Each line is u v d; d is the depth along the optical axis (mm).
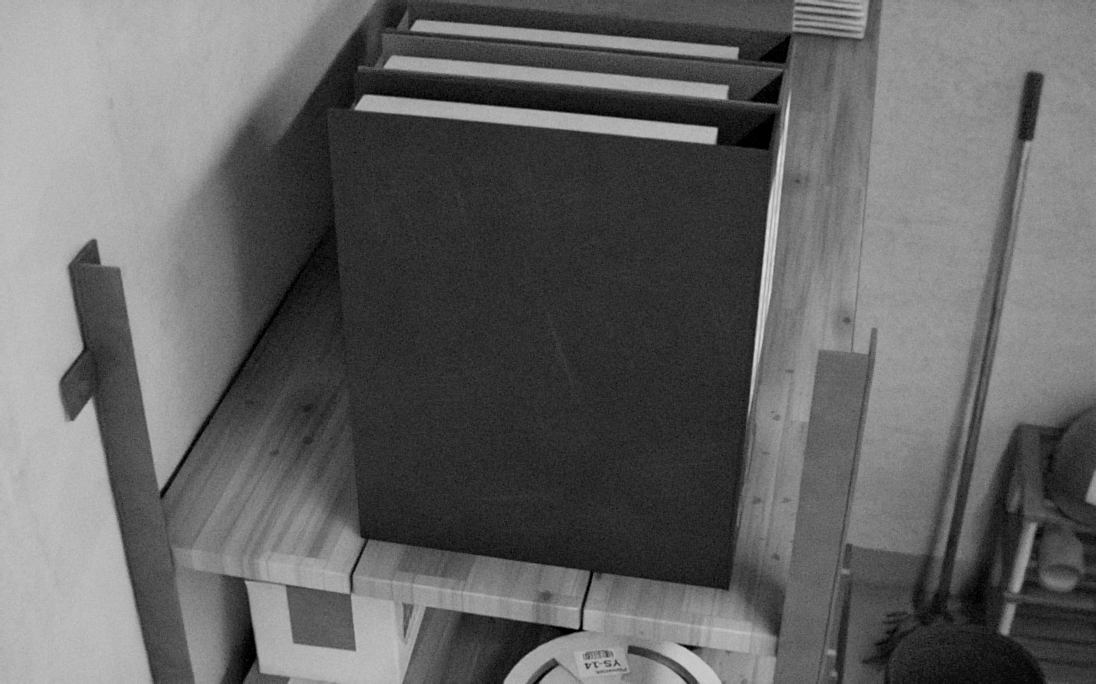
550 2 1282
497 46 940
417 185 886
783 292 1297
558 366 938
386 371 967
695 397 931
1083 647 3266
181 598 1171
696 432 945
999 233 2880
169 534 1055
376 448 1004
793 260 1338
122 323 936
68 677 993
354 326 952
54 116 884
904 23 2689
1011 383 3060
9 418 878
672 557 1006
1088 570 3284
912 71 2737
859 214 1401
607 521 1000
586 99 887
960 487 3060
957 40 2686
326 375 1203
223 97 1128
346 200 902
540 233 888
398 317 942
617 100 884
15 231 858
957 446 3172
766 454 1126
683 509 981
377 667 1196
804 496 905
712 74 922
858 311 3040
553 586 1016
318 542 1050
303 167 1321
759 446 1133
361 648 1186
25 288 878
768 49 964
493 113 887
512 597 1008
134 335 1032
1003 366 3042
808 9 1699
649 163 849
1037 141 2761
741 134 880
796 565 936
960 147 2799
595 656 1282
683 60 921
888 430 3184
